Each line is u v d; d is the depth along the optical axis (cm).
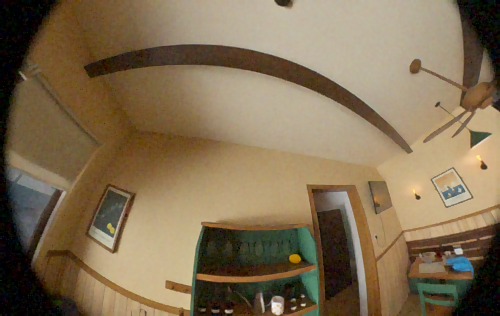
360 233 92.8
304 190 106.7
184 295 32.1
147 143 93.7
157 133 105.6
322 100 75.4
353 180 134.9
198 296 28.9
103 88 40.7
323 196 188.5
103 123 50.6
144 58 34.3
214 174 95.8
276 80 66.3
